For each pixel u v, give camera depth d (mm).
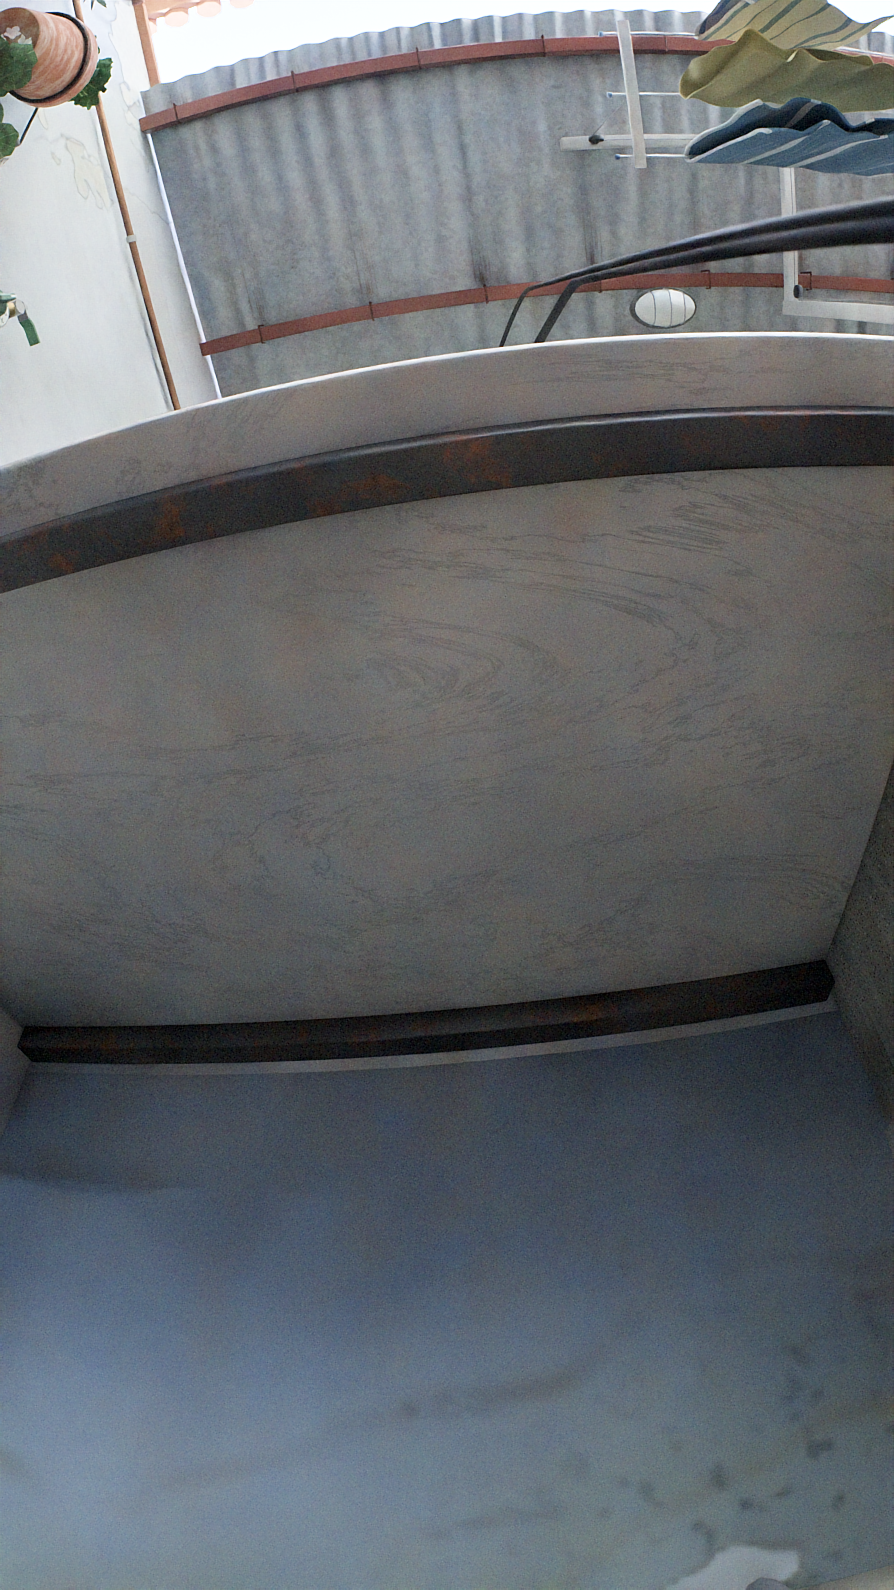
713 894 570
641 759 480
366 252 1505
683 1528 316
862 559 379
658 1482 346
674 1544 308
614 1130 580
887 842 506
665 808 509
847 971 596
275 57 1120
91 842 532
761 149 814
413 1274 505
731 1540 301
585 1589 293
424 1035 652
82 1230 557
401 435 344
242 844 532
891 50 995
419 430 342
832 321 1563
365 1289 499
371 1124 623
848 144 741
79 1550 324
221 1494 369
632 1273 477
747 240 121
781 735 466
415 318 1624
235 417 335
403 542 383
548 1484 359
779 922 597
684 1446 363
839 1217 472
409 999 662
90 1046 688
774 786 495
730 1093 585
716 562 387
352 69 1132
